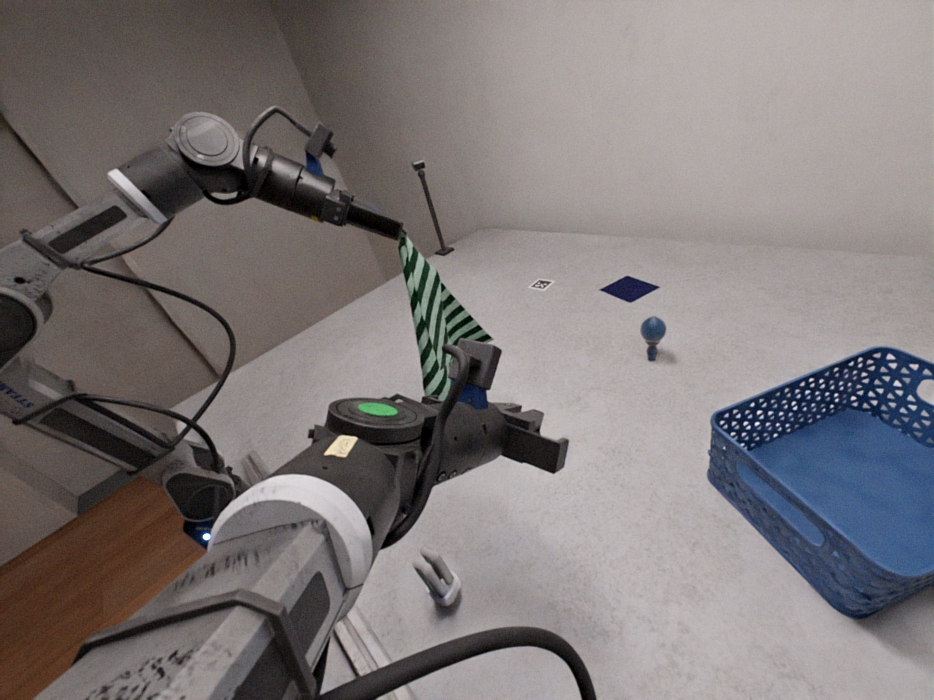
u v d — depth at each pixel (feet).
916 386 1.474
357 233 8.334
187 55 5.650
